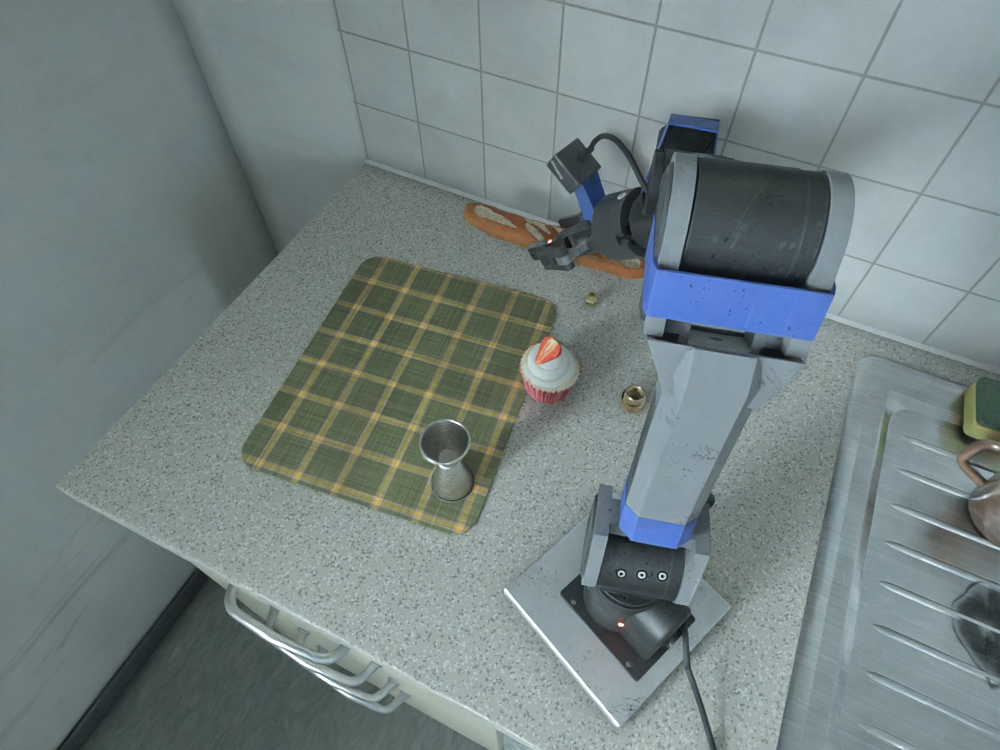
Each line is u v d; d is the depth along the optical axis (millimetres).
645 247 680
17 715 1159
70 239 915
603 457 708
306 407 738
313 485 683
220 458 703
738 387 319
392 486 684
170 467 696
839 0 562
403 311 819
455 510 669
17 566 1038
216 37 941
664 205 305
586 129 770
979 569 648
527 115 792
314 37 860
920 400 752
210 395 748
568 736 557
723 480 694
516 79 761
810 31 589
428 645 597
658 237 310
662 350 322
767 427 732
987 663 599
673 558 477
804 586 632
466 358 779
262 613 1107
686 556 475
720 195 298
